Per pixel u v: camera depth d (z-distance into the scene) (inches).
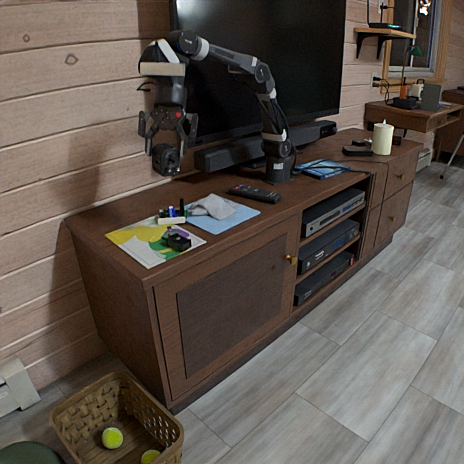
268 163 48.08
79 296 47.50
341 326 58.76
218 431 42.88
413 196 106.44
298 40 51.65
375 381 48.46
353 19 68.11
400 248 79.81
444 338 54.64
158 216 40.57
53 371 48.37
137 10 38.28
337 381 48.99
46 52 33.43
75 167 40.83
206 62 41.98
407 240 82.92
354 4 66.55
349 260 63.23
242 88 47.60
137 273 31.08
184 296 35.26
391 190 65.80
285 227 43.71
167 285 33.27
